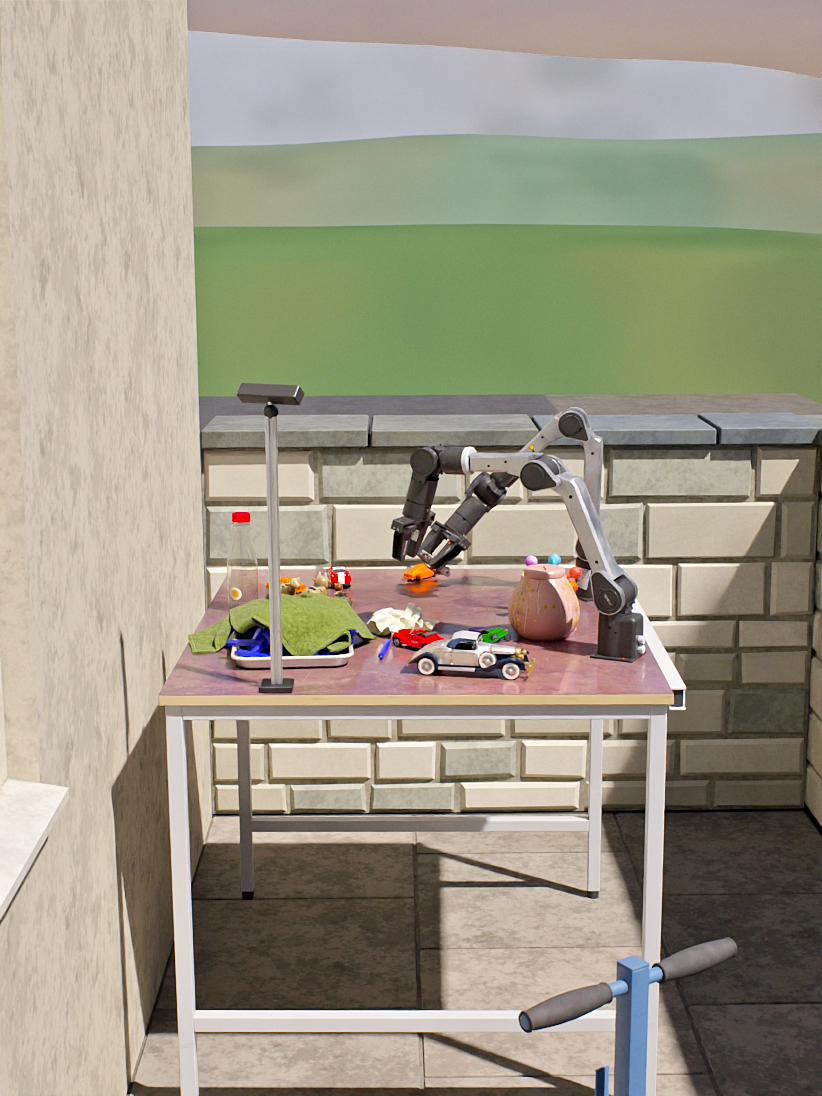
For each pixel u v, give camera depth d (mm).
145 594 3535
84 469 2853
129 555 3328
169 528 3917
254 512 4582
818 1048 3392
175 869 3039
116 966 3131
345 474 4563
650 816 3008
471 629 3286
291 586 3556
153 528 3659
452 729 4715
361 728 4712
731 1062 3339
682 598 4643
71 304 2747
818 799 4651
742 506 4590
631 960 2024
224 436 4513
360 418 4753
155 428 3700
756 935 3935
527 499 4593
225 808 4757
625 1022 2024
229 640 3190
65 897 2659
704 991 3650
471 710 2970
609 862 4396
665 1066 3326
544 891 4208
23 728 2460
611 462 4568
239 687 3007
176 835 3025
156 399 3718
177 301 4087
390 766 4734
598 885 4152
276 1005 3597
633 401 15777
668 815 4741
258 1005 3598
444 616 3541
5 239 2313
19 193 2368
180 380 4135
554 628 3296
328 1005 3596
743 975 3726
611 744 4734
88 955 2850
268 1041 3440
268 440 2894
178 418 4093
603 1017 3092
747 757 4741
